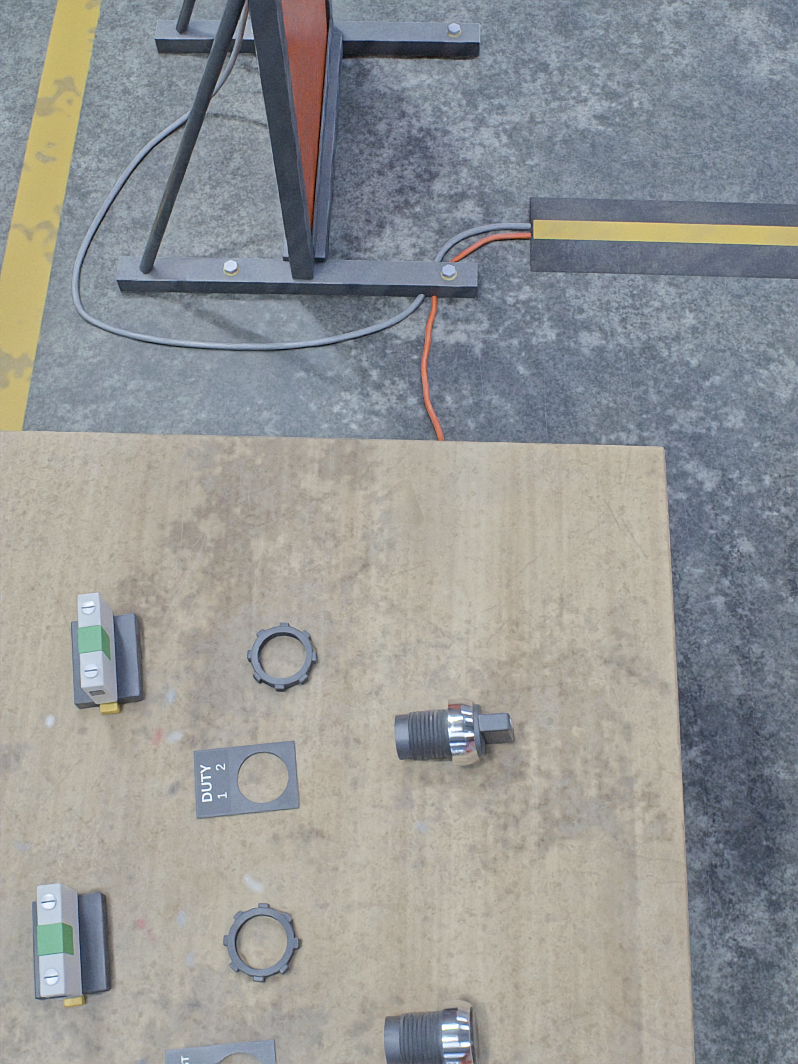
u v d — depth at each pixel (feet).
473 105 6.022
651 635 1.848
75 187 5.867
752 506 5.151
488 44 6.178
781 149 5.888
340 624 1.864
